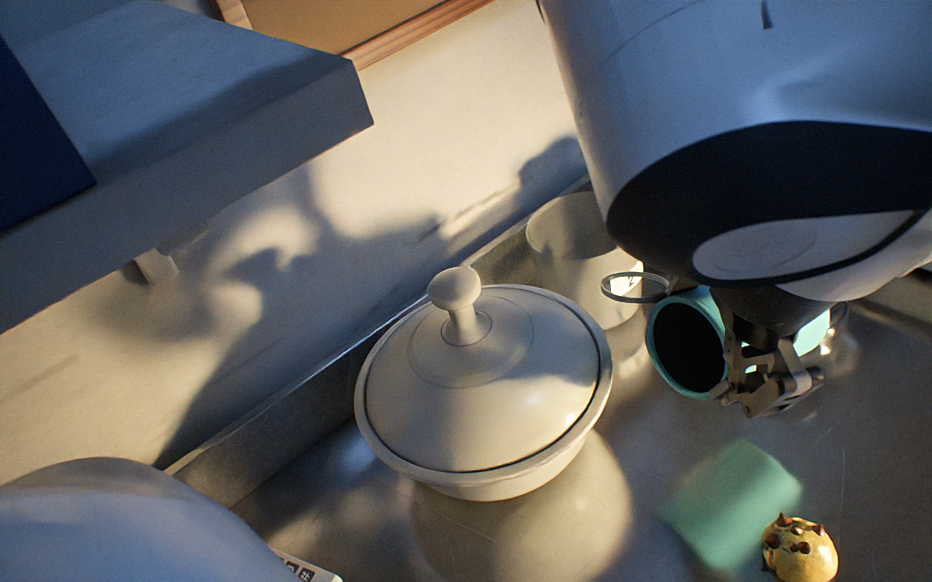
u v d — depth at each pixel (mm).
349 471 670
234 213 587
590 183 829
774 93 192
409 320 628
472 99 704
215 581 176
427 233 738
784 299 340
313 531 627
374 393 582
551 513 585
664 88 207
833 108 193
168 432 632
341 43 574
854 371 623
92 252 238
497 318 565
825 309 353
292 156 272
